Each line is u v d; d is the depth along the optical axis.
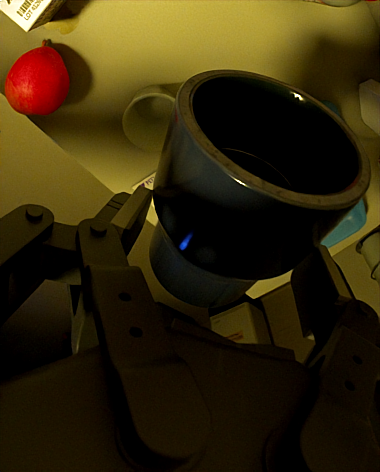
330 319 0.075
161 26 0.337
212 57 0.354
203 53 0.352
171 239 0.104
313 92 0.373
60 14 0.328
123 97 0.378
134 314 0.052
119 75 0.365
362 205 0.430
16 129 1.415
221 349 0.053
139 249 1.817
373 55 0.345
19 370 3.212
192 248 0.096
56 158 1.493
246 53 0.351
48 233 0.080
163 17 0.332
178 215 0.096
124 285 0.059
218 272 0.095
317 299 0.086
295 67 0.358
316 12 0.323
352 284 0.989
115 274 0.062
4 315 0.066
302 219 0.071
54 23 0.332
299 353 1.621
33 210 0.081
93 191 1.592
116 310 0.052
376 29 0.328
